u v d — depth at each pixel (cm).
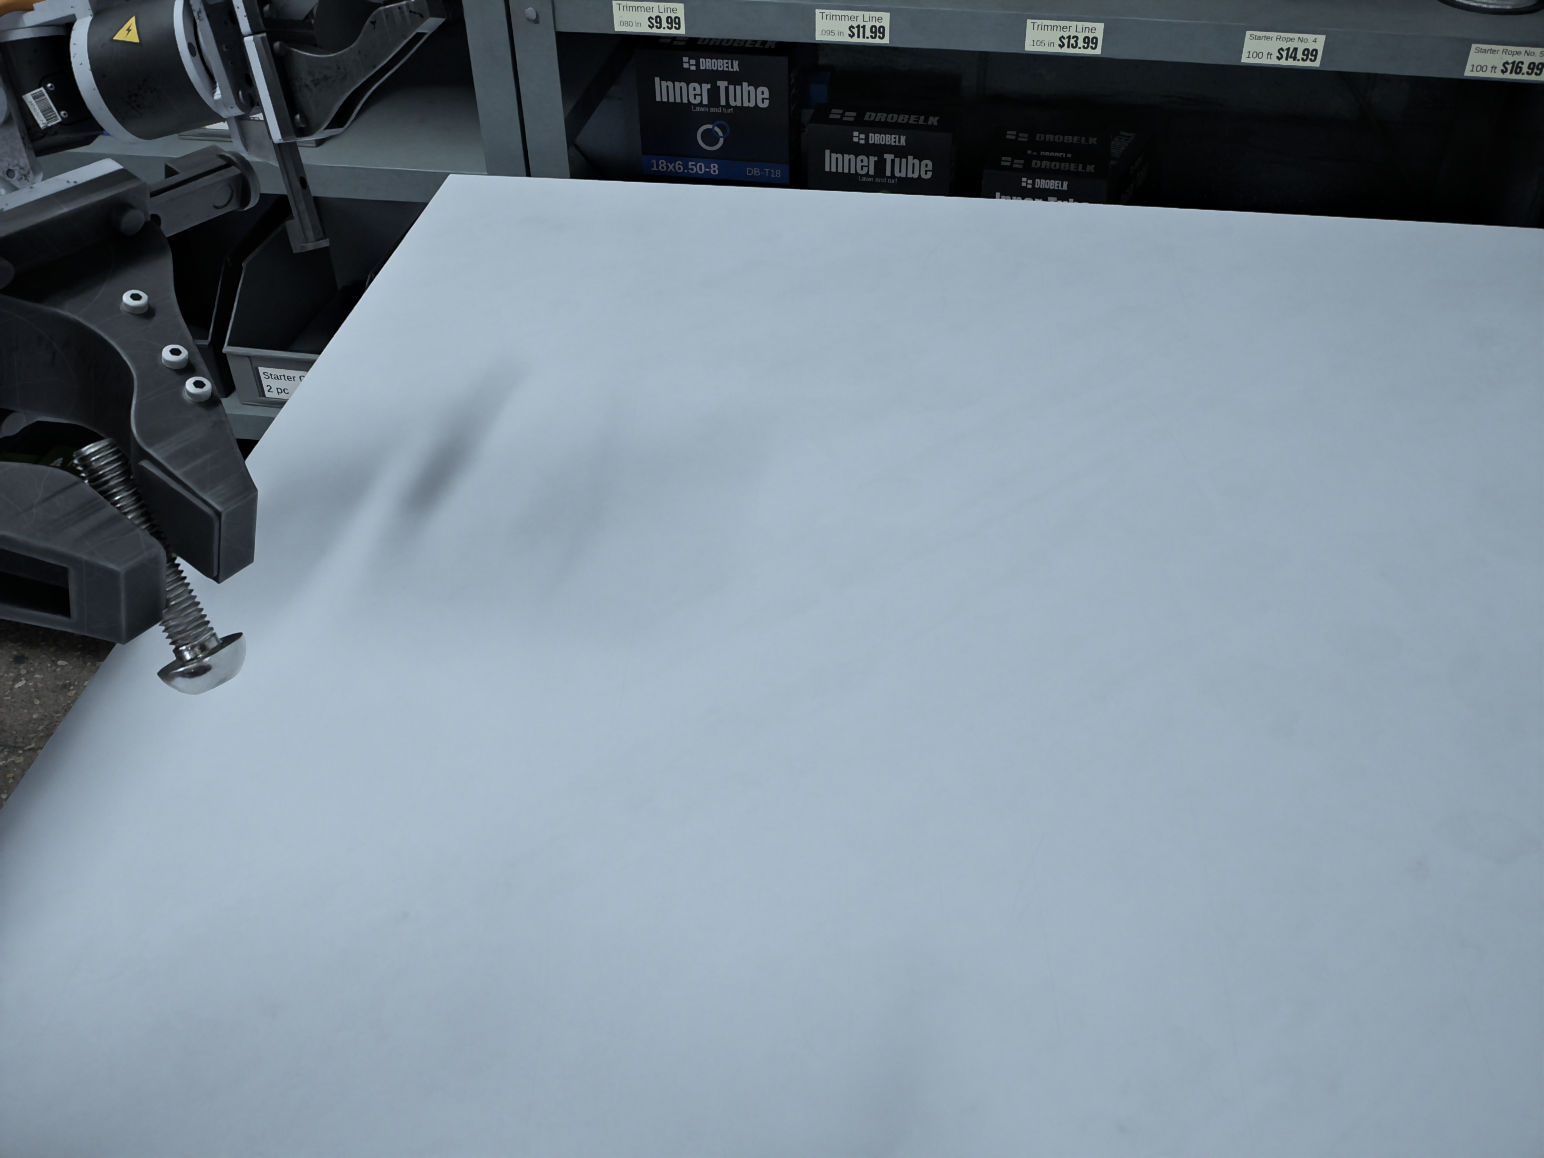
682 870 61.4
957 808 63.7
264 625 73.6
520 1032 55.6
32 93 62.2
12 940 59.1
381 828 63.4
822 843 62.4
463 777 65.6
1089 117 162.8
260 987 57.2
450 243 104.6
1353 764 65.2
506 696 69.4
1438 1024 55.1
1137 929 58.7
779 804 64.1
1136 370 90.3
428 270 101.6
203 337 158.5
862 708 68.5
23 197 27.0
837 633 72.4
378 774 65.8
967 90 163.3
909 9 114.8
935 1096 53.3
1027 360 91.4
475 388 90.0
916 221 106.0
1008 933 58.7
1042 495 80.7
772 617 73.4
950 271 100.2
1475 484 80.9
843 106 135.1
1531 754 65.5
